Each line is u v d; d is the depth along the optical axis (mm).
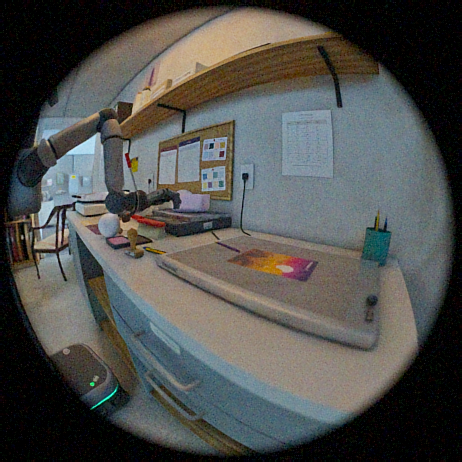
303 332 239
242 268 398
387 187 527
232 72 652
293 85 671
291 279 348
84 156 5414
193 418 268
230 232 859
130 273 402
